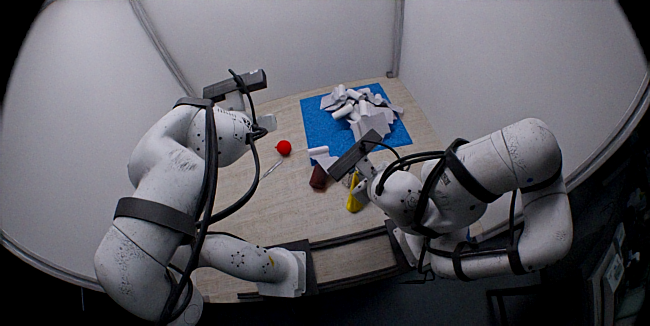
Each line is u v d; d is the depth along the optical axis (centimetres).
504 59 32.9
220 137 23.8
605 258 26.1
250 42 71.8
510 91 35.2
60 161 17.5
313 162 79.8
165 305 14.7
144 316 12.0
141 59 47.1
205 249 36.1
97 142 30.7
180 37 57.8
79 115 23.2
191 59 68.6
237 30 65.2
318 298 126.9
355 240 64.5
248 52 75.6
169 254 16.3
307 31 73.7
